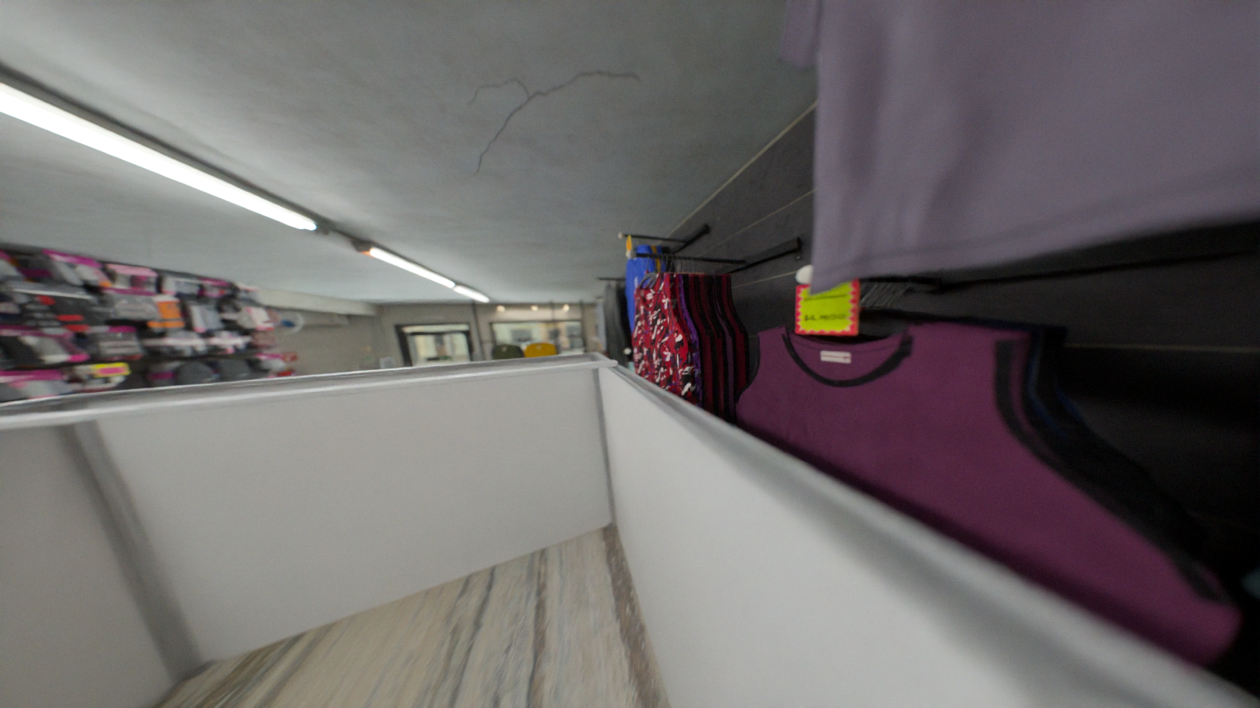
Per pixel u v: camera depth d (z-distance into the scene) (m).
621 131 0.727
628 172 0.920
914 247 0.199
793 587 0.166
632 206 1.179
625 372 0.514
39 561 0.500
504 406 0.886
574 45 0.502
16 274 1.286
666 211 1.246
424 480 0.818
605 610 0.763
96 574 0.556
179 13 0.427
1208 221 0.282
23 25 0.433
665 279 0.656
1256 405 0.273
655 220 1.346
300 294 2.810
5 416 0.488
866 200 0.227
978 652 0.074
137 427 0.590
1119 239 0.328
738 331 0.706
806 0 0.255
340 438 0.729
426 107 0.622
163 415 0.602
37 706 0.481
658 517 0.450
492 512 0.907
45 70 0.503
